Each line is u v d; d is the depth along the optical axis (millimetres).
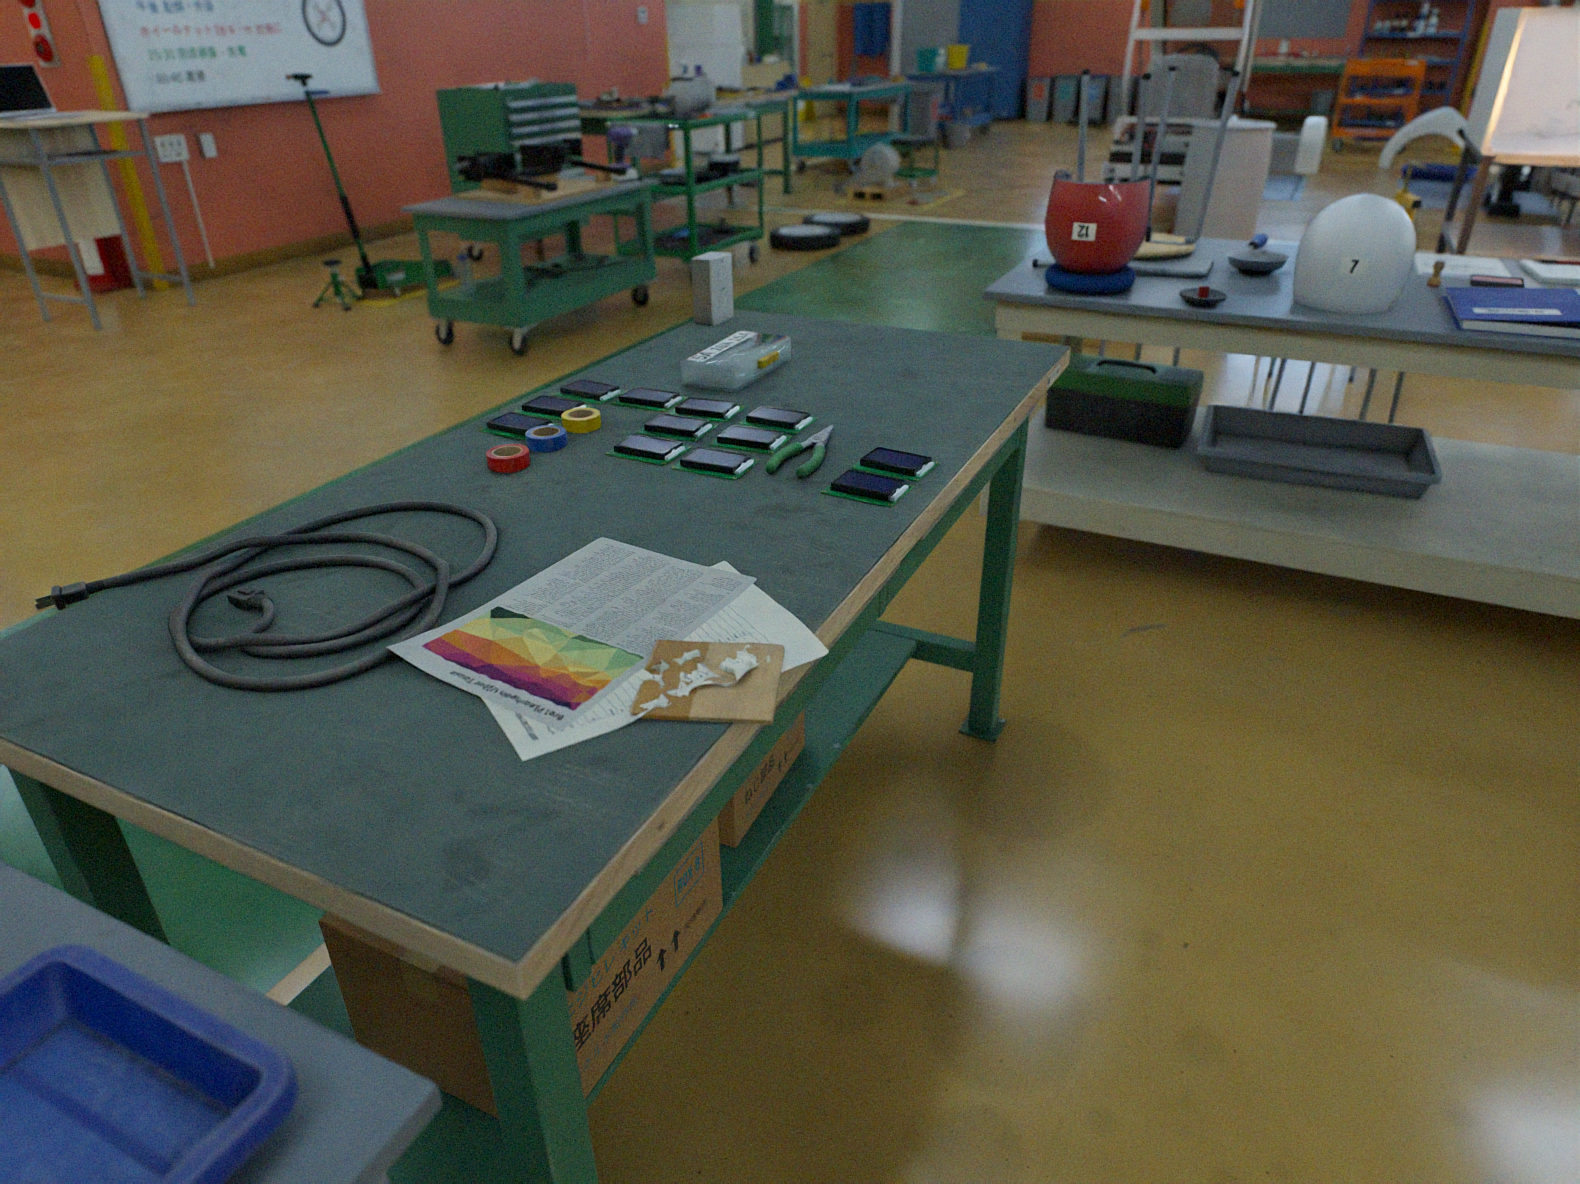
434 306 4679
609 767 804
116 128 5527
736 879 1538
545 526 1190
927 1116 1407
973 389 1605
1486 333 2103
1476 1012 1539
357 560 1103
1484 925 1686
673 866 920
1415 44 12769
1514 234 5641
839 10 15601
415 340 4906
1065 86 14295
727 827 1580
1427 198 8225
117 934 727
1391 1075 1450
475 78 7725
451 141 6146
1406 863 1811
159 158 5750
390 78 7043
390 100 7080
